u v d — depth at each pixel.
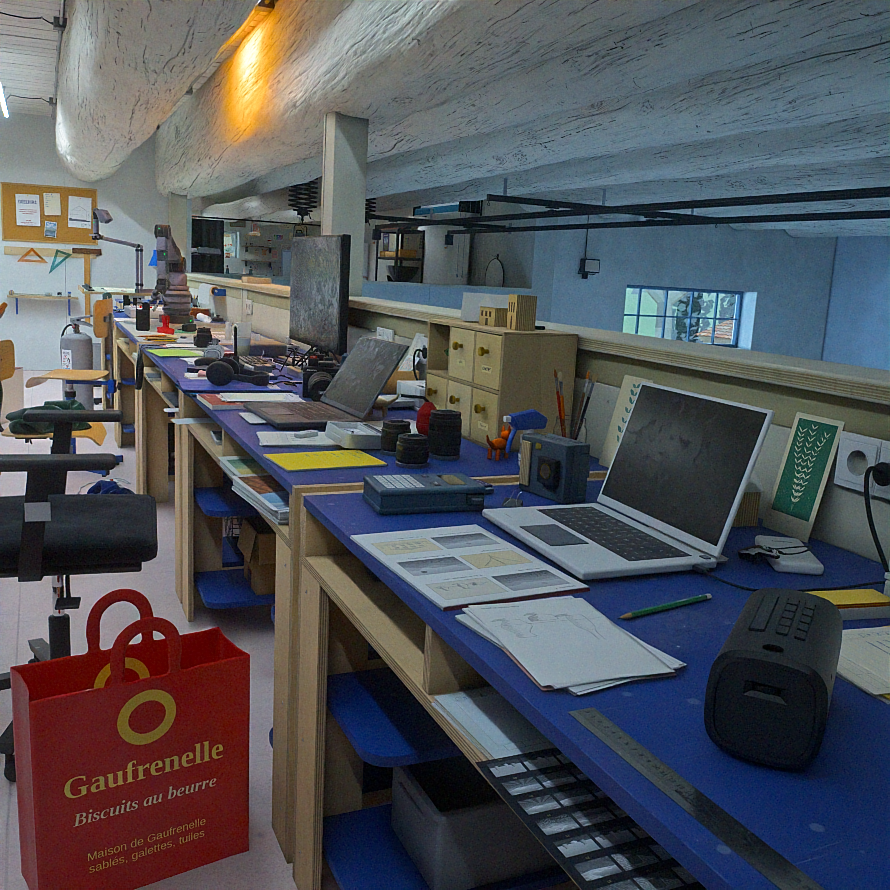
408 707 1.509
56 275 8.671
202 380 2.770
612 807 0.837
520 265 11.072
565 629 0.984
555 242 10.853
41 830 1.498
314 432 2.024
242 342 3.649
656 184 8.227
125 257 8.898
